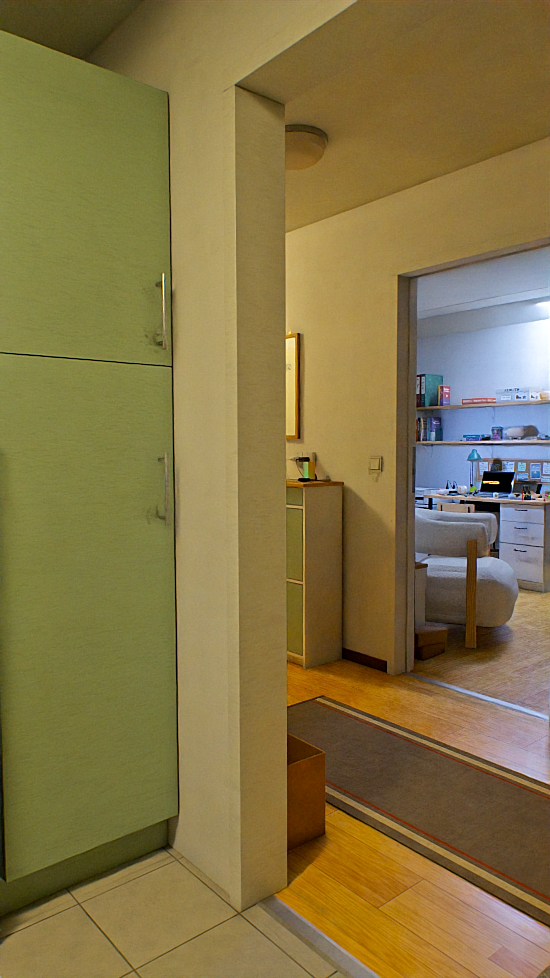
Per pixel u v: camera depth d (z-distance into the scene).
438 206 3.273
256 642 1.764
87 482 1.788
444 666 3.751
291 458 4.056
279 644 1.815
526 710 3.113
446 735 2.858
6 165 1.618
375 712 3.108
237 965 1.596
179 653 1.987
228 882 1.850
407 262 3.405
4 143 1.613
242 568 1.723
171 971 1.579
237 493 1.703
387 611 3.641
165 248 1.898
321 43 1.470
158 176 1.873
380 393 3.606
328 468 3.931
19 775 1.713
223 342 1.750
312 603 3.725
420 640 3.852
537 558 5.617
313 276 3.949
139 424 1.875
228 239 1.680
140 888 1.876
